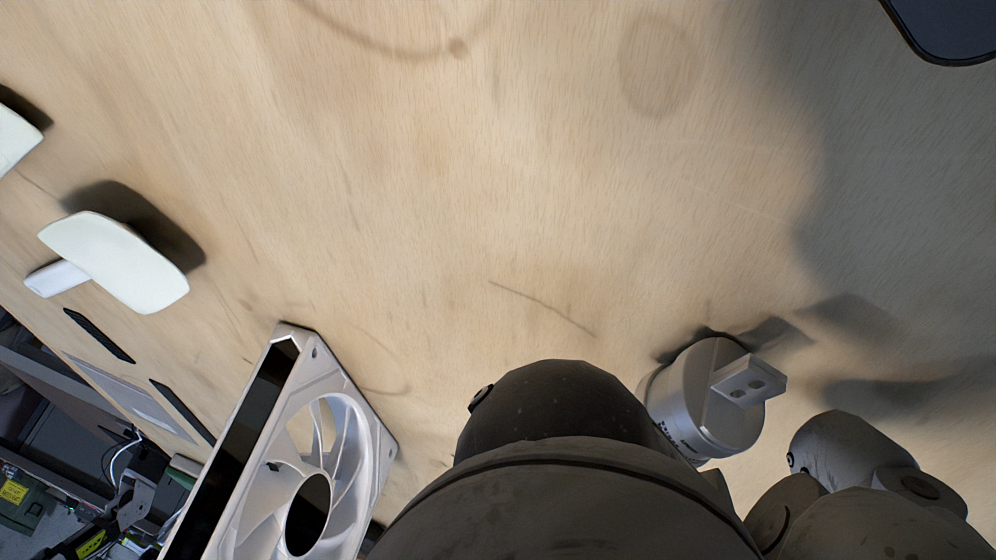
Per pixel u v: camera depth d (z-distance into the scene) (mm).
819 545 83
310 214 237
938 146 123
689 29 126
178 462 820
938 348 163
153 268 302
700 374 187
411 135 182
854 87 121
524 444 56
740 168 146
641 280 190
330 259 258
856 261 153
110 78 221
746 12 119
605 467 51
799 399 204
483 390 71
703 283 180
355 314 288
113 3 190
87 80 228
